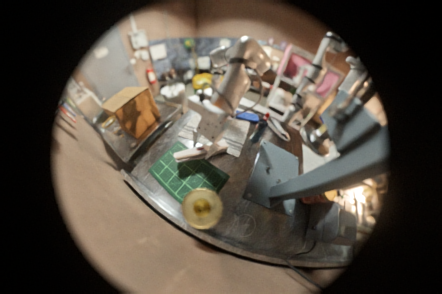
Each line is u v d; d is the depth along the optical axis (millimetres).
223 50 293
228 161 361
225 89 194
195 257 127
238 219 263
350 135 70
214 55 307
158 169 320
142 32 764
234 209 278
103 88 886
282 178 325
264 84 2220
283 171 340
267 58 150
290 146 425
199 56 2519
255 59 151
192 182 309
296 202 290
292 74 1456
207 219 158
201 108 177
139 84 1552
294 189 181
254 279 99
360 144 57
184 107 1325
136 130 396
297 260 151
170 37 1330
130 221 116
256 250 196
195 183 309
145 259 65
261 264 168
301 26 754
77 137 148
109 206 102
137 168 315
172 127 431
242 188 313
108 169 222
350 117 71
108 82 914
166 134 407
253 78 2602
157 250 95
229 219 262
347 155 77
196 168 335
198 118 464
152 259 72
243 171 344
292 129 496
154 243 107
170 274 64
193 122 448
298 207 280
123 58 881
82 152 134
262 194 294
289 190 198
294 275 111
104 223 66
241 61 148
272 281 94
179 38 1525
